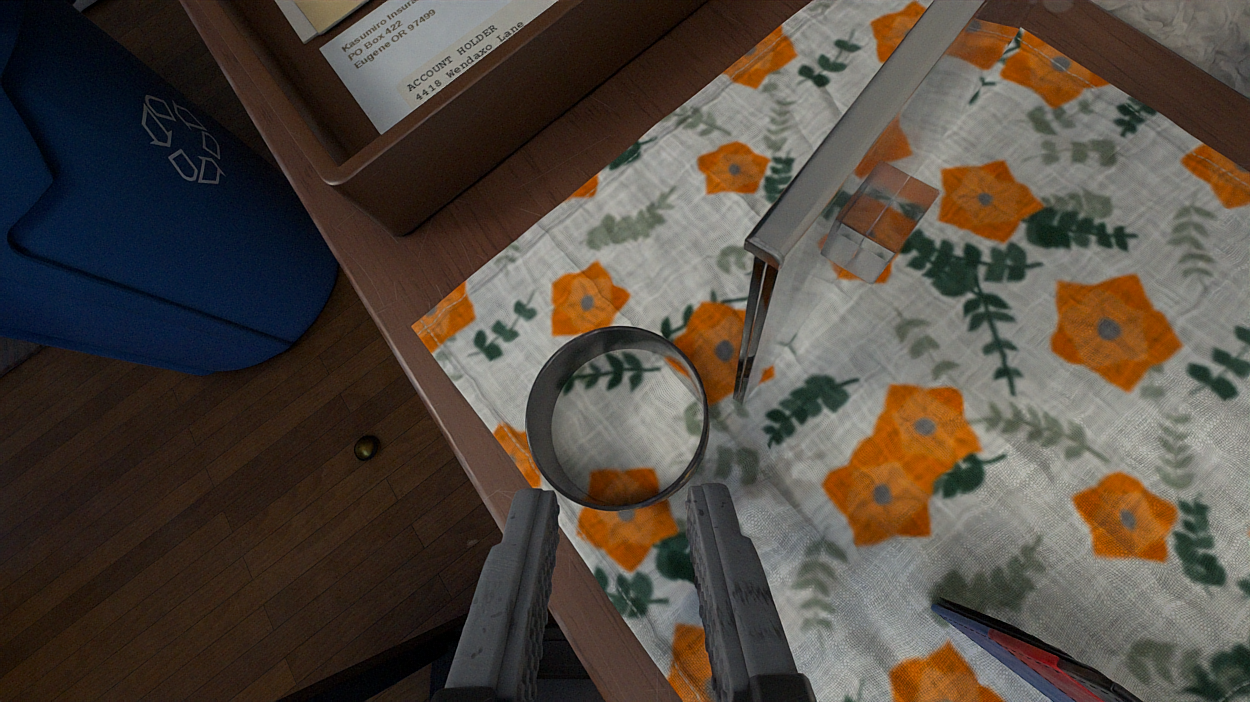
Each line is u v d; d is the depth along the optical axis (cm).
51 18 68.6
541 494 13.3
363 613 98.6
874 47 23.0
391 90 25.3
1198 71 20.6
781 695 8.3
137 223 78.8
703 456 18.8
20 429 121.9
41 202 68.3
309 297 112.7
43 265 71.5
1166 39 22.3
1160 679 15.5
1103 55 21.4
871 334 19.3
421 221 23.7
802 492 18.2
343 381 112.9
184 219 84.7
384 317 22.9
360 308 117.4
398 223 22.9
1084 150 20.2
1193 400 17.4
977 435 17.9
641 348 20.4
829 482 18.3
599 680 17.8
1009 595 16.6
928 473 17.9
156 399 118.6
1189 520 16.5
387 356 113.0
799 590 17.5
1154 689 15.4
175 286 88.0
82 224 73.1
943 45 7.2
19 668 105.6
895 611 16.9
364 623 98.0
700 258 21.4
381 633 97.1
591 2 20.8
